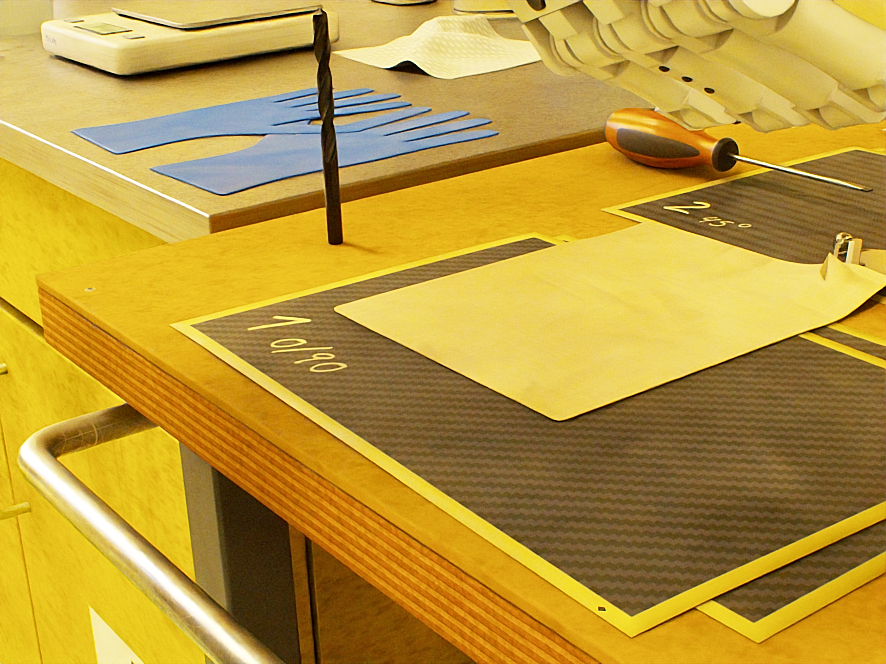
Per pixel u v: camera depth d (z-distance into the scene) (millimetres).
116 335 608
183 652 1059
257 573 722
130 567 539
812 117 318
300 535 876
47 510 1259
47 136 952
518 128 922
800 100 310
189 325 605
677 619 383
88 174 890
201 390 547
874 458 464
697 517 432
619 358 549
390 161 855
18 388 1238
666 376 531
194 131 944
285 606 739
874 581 397
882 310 592
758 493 445
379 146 886
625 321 585
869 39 285
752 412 501
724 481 453
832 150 840
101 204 885
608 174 808
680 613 384
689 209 734
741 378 529
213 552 715
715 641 372
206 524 713
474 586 417
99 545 561
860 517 428
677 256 664
